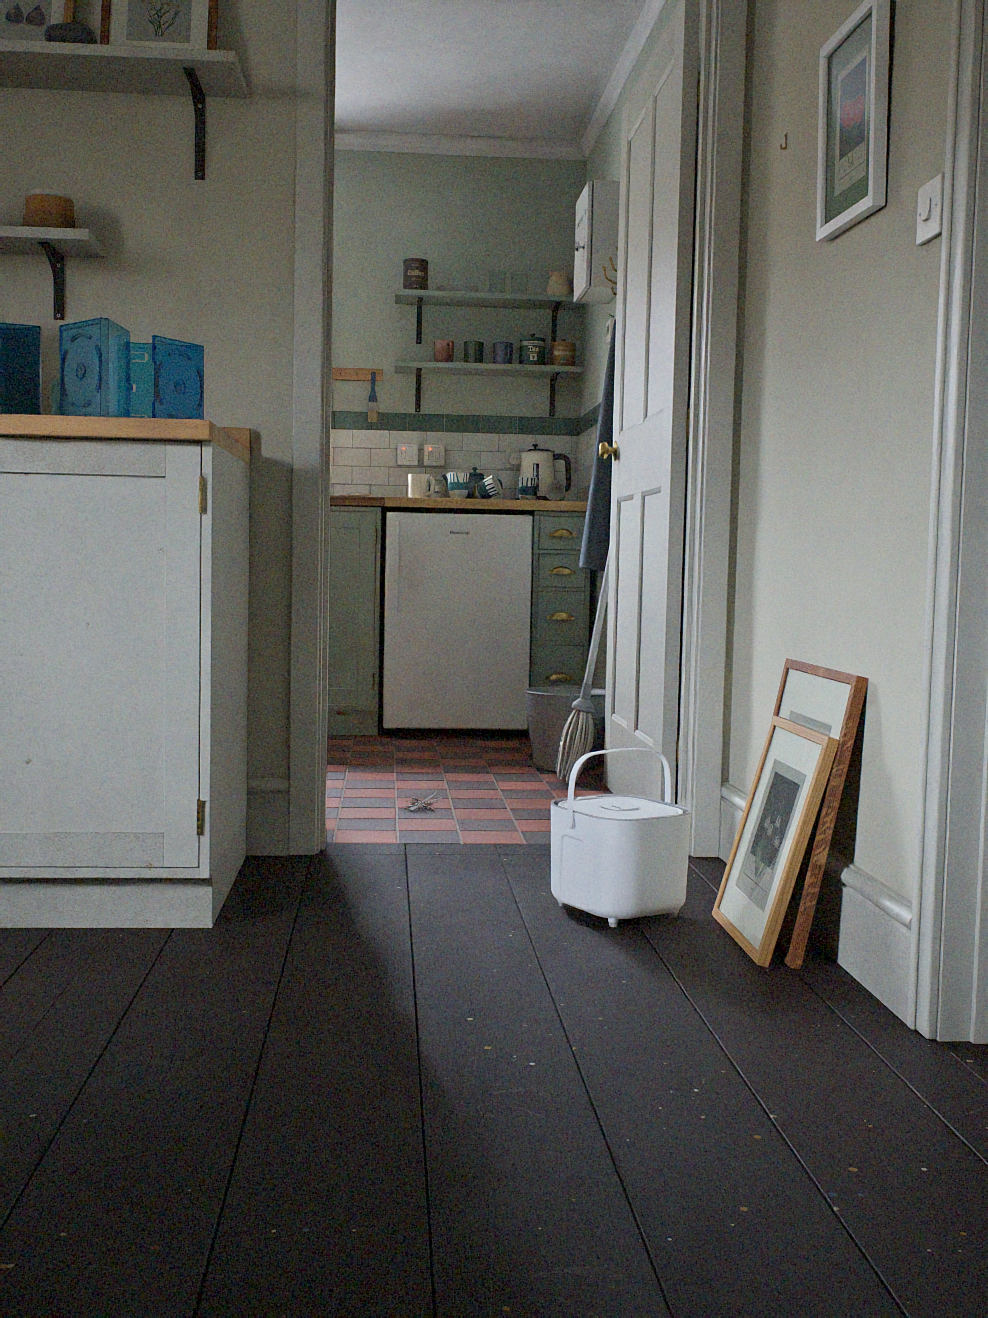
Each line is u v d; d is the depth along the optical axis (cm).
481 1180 146.1
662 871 249.9
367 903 262.5
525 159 554.8
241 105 292.5
